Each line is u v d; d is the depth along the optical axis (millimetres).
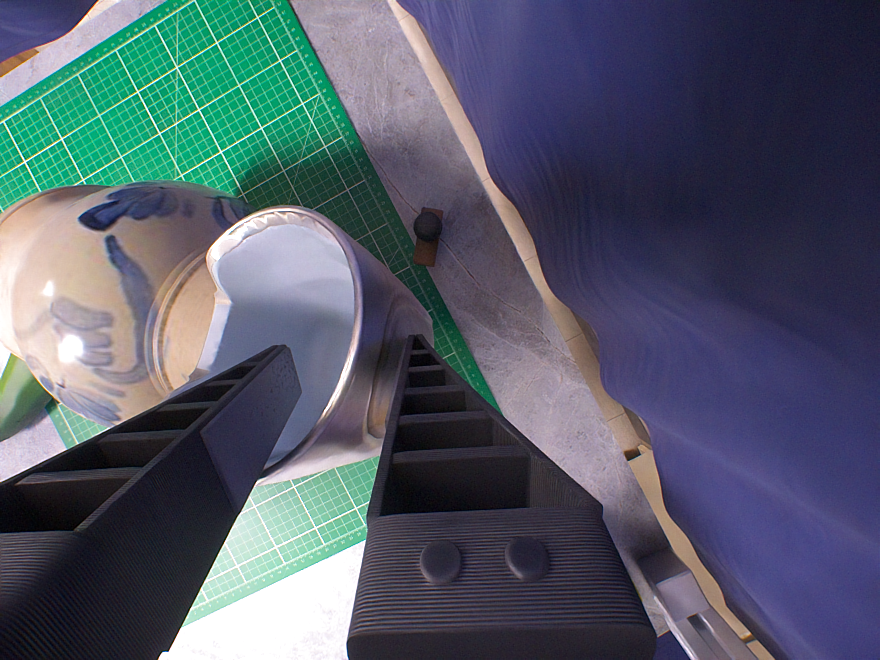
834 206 93
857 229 91
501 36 217
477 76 290
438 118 370
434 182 373
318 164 378
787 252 112
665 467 349
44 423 412
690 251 151
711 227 135
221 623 407
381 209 375
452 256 375
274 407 93
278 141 380
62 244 195
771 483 185
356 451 102
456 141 370
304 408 154
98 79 390
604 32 143
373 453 117
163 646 56
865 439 130
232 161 384
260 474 85
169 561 58
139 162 390
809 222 101
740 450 191
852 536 166
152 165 389
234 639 407
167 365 206
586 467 374
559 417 374
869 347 118
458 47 306
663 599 339
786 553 221
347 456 100
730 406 194
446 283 376
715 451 220
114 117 390
